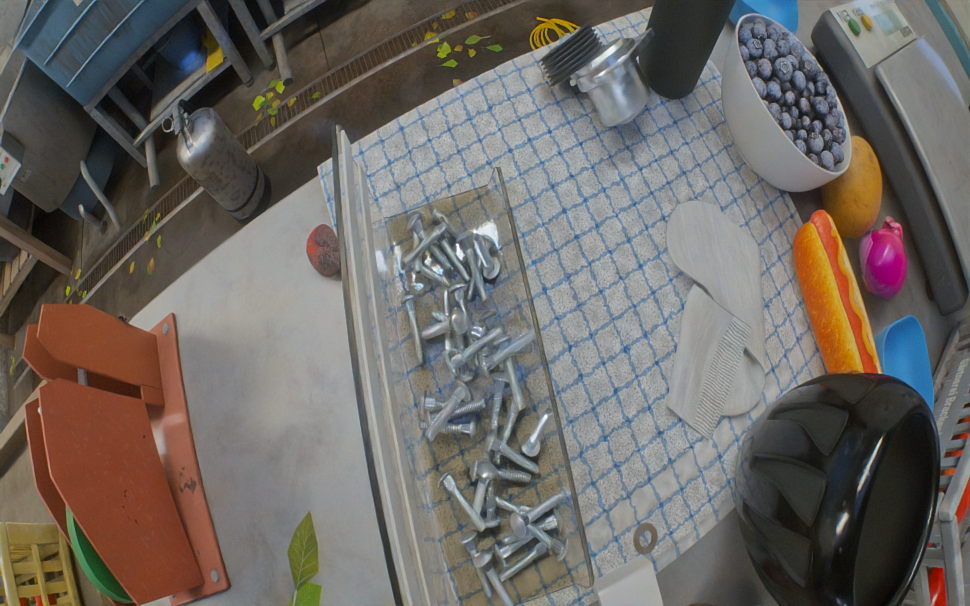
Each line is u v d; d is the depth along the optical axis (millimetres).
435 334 286
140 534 201
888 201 331
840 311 254
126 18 865
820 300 269
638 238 318
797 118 268
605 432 282
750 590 247
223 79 1511
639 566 238
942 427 209
